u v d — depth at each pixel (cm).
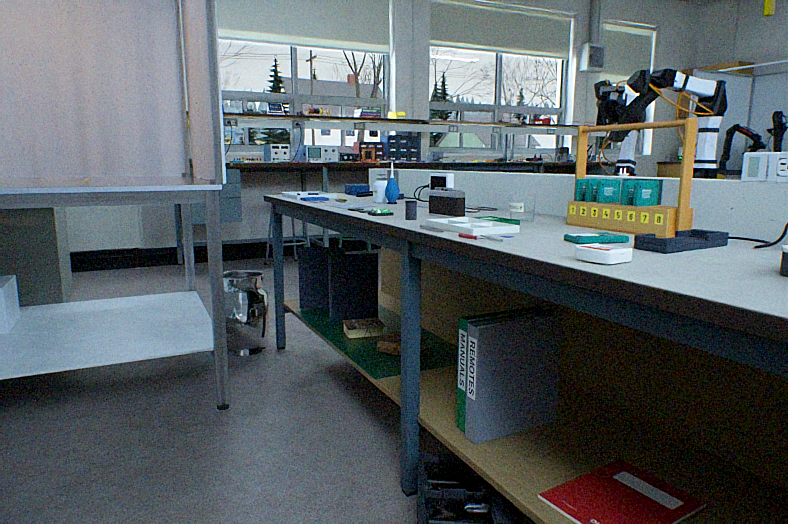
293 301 273.7
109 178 254.9
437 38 589.2
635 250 103.3
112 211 461.0
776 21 663.2
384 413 206.6
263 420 201.0
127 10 271.0
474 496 131.3
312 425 197.2
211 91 189.4
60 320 243.5
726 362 127.4
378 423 198.7
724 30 718.8
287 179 532.9
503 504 127.6
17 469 169.6
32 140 263.3
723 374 128.3
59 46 262.6
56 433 191.7
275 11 512.7
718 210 122.2
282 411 208.2
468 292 220.4
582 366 167.9
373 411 208.2
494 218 147.9
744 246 108.1
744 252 101.1
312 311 255.4
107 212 459.5
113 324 237.5
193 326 234.7
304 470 168.7
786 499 114.8
